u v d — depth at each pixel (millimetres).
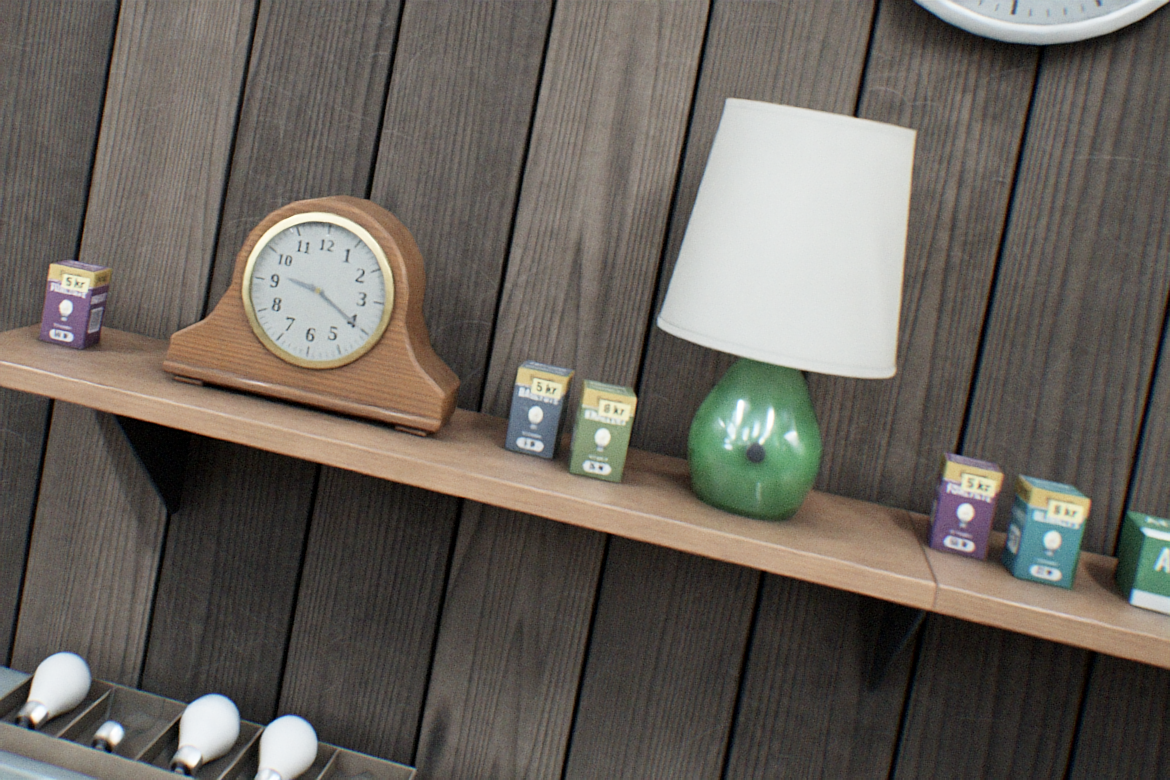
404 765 1422
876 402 1357
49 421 1543
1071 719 1328
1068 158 1317
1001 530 1337
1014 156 1326
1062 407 1323
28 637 1548
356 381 1299
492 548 1438
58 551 1538
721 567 1391
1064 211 1319
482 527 1440
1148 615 1140
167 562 1512
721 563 1391
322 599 1477
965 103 1334
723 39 1379
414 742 1465
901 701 1359
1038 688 1333
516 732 1438
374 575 1464
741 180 1185
